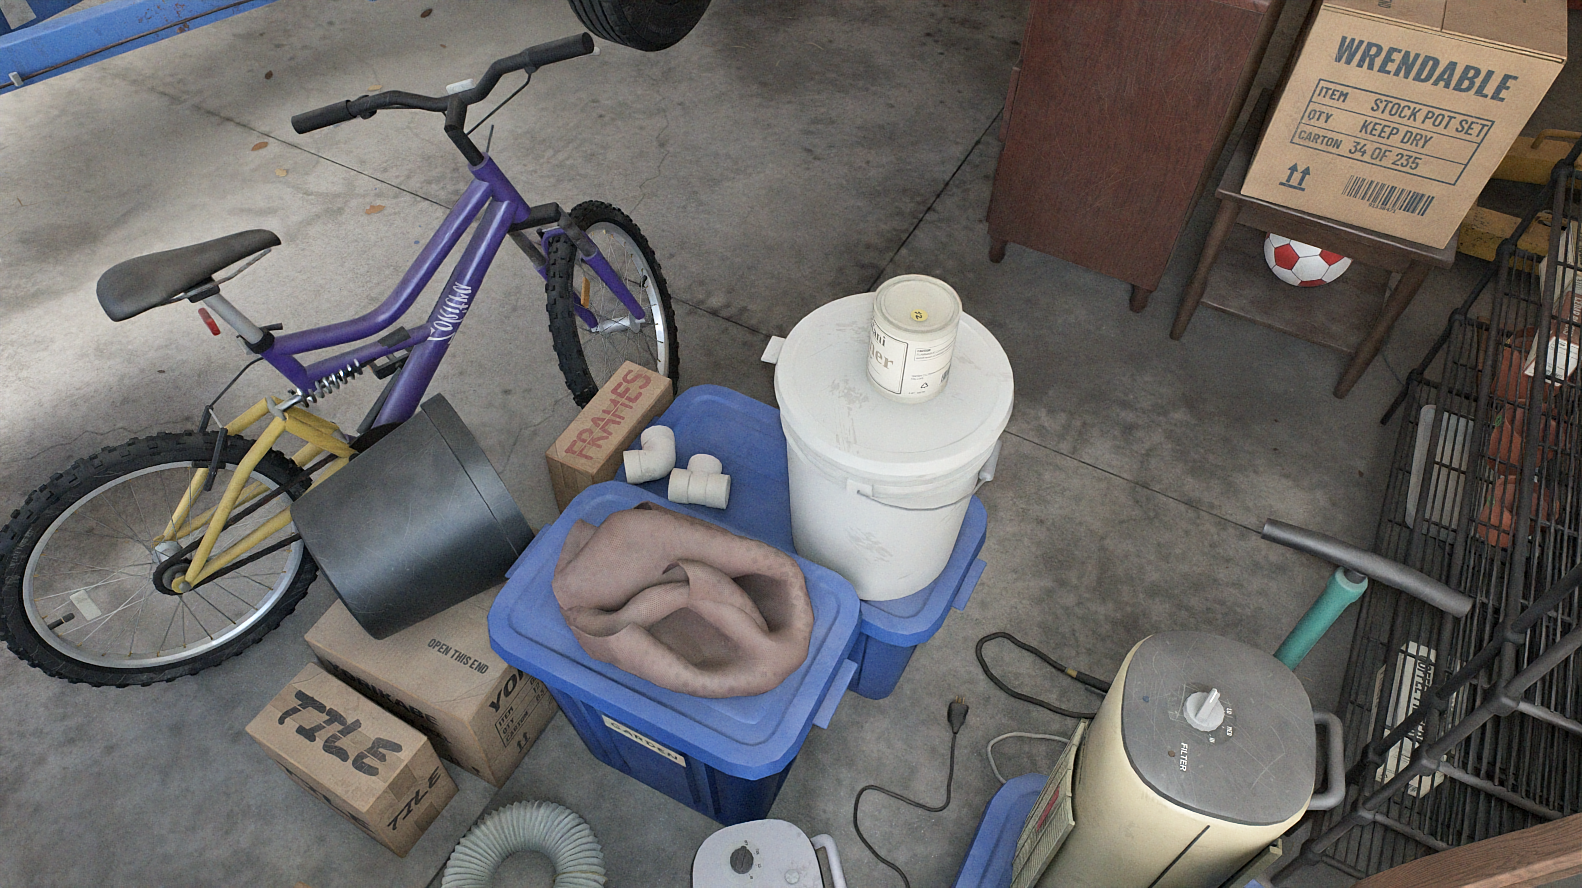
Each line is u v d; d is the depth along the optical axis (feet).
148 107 9.856
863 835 5.639
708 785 5.060
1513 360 6.007
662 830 5.636
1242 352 8.038
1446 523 6.375
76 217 8.813
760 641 4.355
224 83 10.136
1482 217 8.487
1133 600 6.608
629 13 9.012
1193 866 3.408
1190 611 6.565
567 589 4.516
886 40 10.865
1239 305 7.725
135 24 7.966
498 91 10.134
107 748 5.872
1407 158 6.308
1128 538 6.911
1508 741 5.505
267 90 10.073
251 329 5.275
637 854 5.554
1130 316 8.272
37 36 7.582
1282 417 7.619
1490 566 6.196
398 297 5.718
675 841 5.601
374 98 5.541
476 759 5.511
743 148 9.611
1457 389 7.124
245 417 5.655
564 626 4.656
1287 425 7.570
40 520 5.039
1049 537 6.905
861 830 5.656
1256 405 7.690
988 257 8.696
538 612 4.699
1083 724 3.949
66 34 7.697
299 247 8.620
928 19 11.154
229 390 7.601
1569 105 10.316
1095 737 3.606
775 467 5.739
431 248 5.705
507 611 4.689
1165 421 7.574
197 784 5.751
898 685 6.205
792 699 4.450
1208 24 6.475
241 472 5.464
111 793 5.710
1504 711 3.780
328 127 9.703
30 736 5.908
